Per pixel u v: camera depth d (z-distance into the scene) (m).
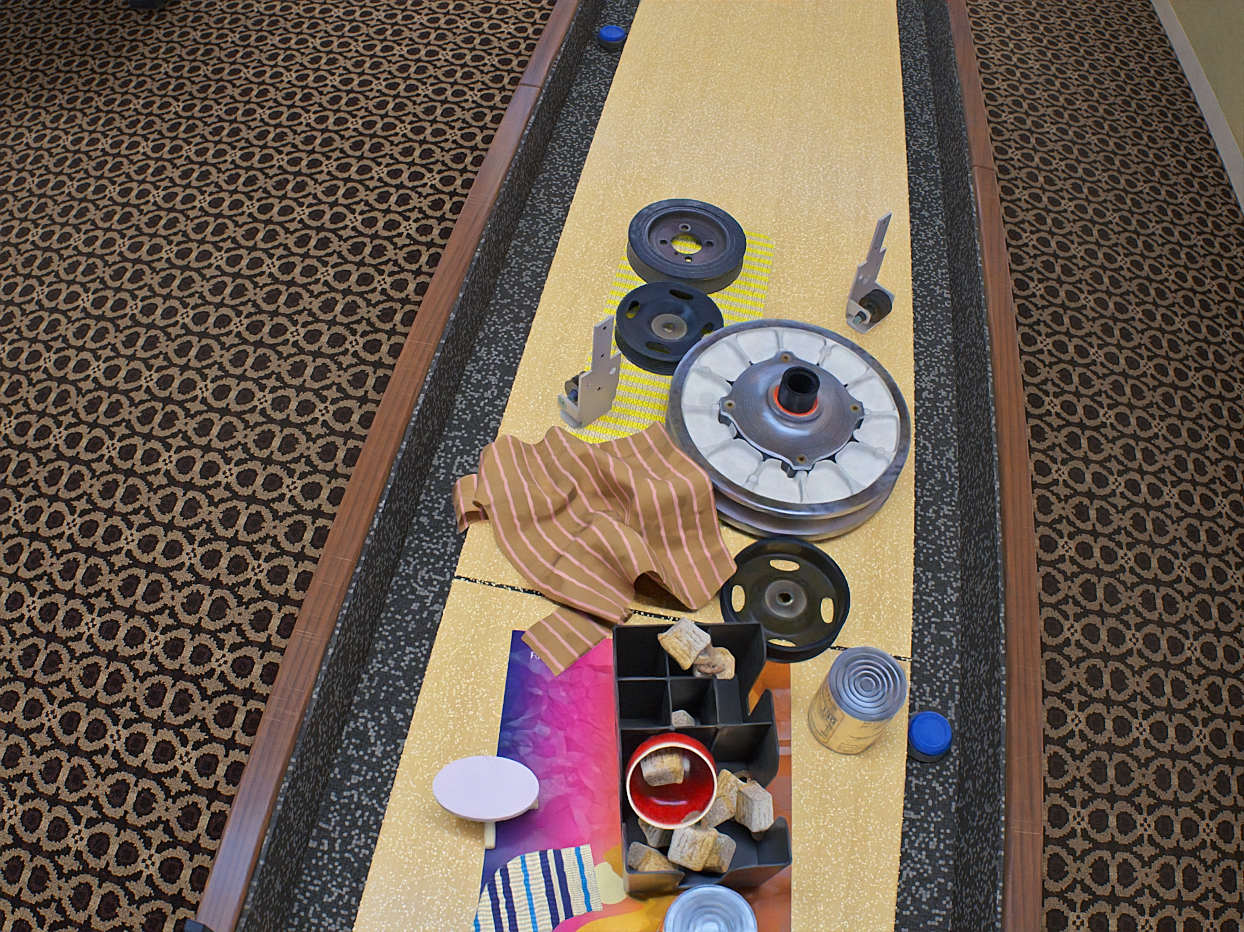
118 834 1.595
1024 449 1.206
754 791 0.933
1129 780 1.756
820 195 1.543
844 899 0.927
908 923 0.997
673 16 1.843
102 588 1.878
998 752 0.988
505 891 0.913
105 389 2.171
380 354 2.271
